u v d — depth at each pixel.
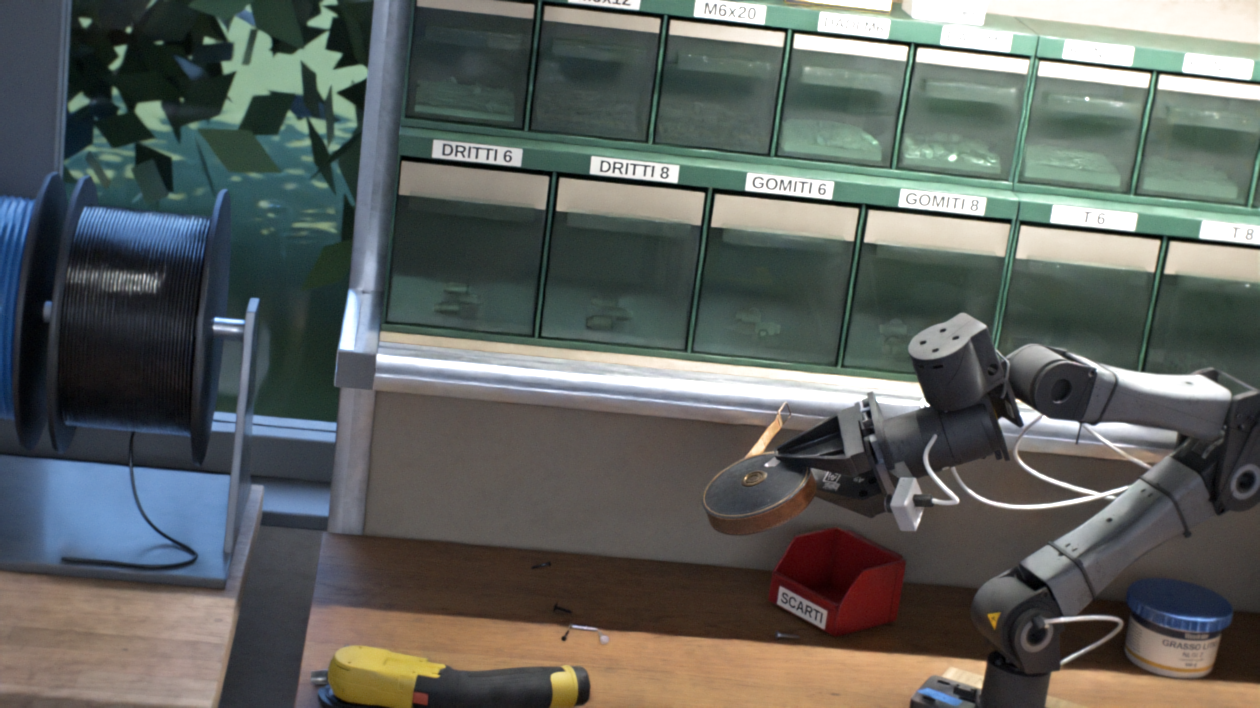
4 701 2.119
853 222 2.358
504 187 2.321
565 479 2.592
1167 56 2.367
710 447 2.592
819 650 2.431
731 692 2.306
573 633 2.395
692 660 2.368
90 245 2.374
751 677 2.346
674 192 2.335
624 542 2.620
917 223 2.364
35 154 2.651
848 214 2.355
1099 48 2.359
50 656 2.196
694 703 2.272
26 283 2.323
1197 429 2.235
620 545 2.621
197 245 2.397
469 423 2.563
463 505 2.592
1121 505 2.278
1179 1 2.476
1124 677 2.463
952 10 2.360
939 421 2.135
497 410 2.561
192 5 5.148
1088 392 2.167
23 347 2.342
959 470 2.623
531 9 2.305
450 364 2.298
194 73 5.760
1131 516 2.258
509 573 2.526
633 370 2.339
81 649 2.218
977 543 2.652
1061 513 2.648
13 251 2.357
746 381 2.351
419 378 2.304
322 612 2.368
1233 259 2.400
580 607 2.461
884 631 2.501
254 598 2.746
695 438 2.588
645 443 2.585
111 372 2.367
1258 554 2.682
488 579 2.503
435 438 2.566
